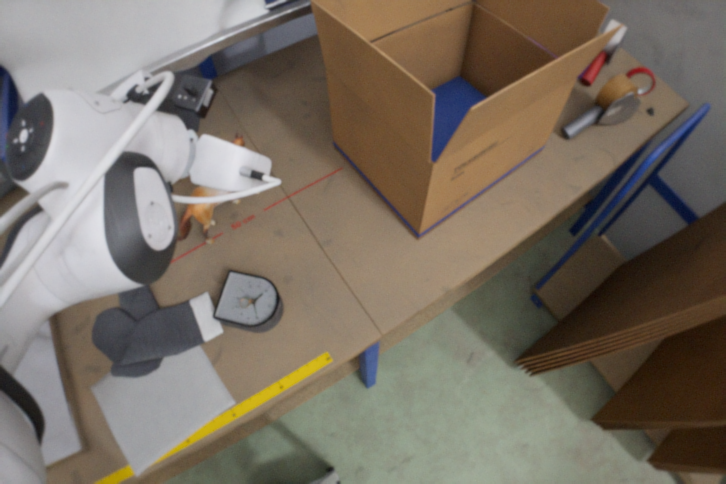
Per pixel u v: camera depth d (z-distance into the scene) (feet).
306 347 2.396
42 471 0.547
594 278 5.430
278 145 3.174
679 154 4.202
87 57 1.989
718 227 3.022
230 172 1.441
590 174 3.027
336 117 2.765
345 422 4.798
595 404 4.788
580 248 5.962
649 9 3.635
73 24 1.794
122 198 0.946
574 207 5.382
